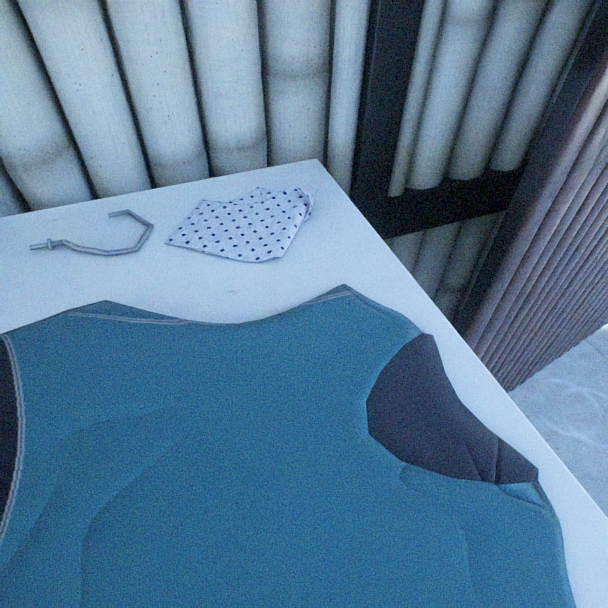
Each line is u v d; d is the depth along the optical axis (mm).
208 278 387
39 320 349
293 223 428
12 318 354
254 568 229
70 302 366
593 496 1028
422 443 280
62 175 497
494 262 561
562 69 650
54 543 237
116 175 518
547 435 1132
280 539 238
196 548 236
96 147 487
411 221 757
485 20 541
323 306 357
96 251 403
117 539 239
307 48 491
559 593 223
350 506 249
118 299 369
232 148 543
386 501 251
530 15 558
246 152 550
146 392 300
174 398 298
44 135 462
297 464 265
